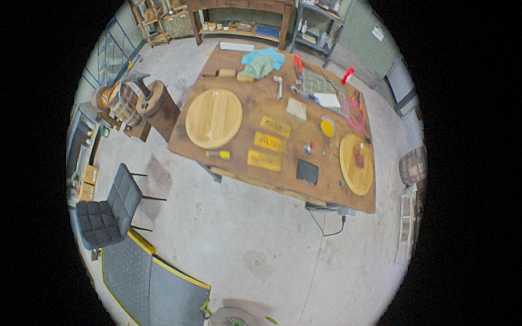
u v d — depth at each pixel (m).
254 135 0.533
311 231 1.172
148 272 0.978
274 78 0.600
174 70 1.726
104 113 1.088
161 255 1.104
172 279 1.006
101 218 0.609
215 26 1.611
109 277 0.859
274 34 1.542
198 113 0.537
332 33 1.386
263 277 1.077
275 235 1.174
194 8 1.214
